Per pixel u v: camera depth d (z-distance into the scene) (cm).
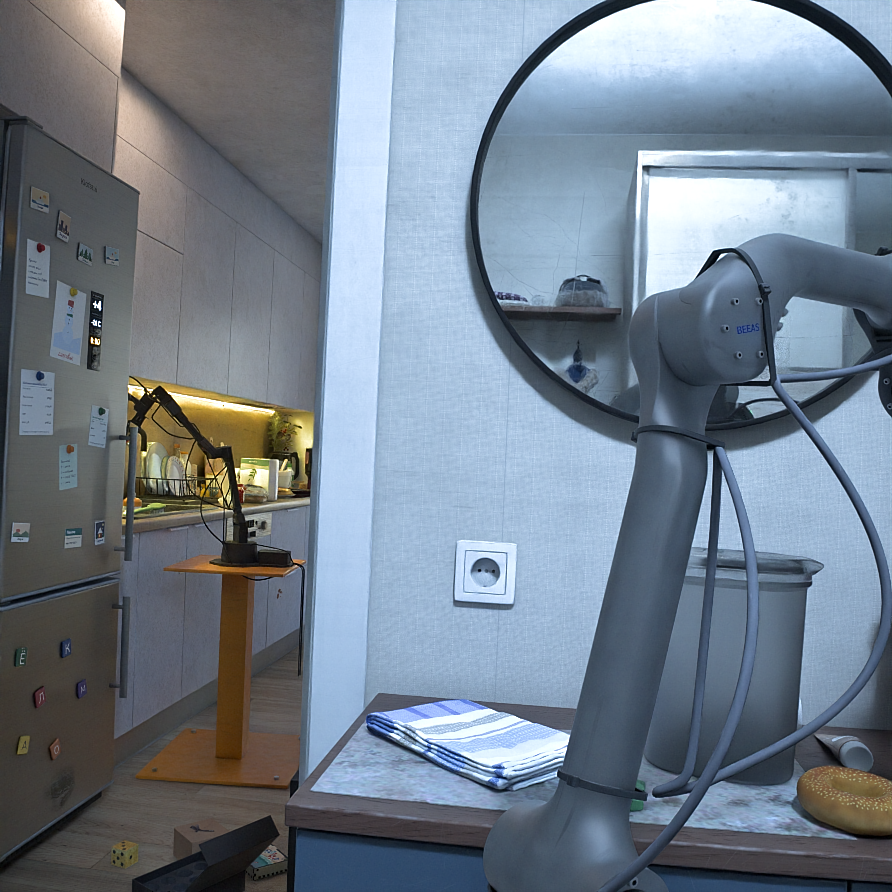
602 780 49.4
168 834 253.6
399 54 118.7
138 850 242.1
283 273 527.8
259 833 212.1
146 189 353.5
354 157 118.2
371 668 117.8
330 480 117.9
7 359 213.0
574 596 114.2
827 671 109.5
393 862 76.3
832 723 109.3
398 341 118.0
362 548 117.1
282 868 233.9
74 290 236.5
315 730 117.6
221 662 316.9
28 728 224.8
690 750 48.8
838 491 109.7
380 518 118.0
